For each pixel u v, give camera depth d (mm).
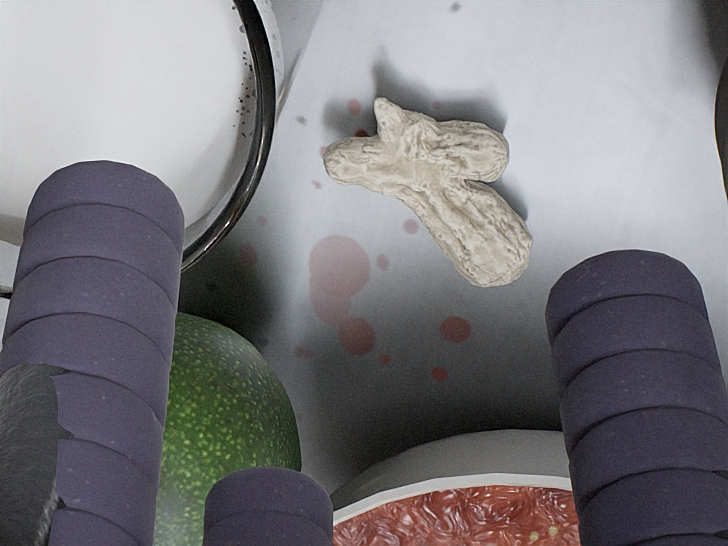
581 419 133
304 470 402
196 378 326
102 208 133
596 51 334
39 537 110
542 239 357
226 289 383
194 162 240
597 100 339
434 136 340
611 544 124
